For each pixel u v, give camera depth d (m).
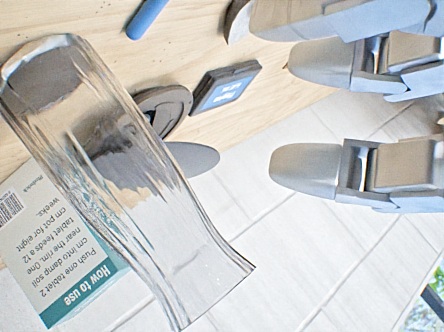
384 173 0.180
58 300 0.397
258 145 1.015
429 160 0.169
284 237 0.901
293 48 0.224
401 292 0.968
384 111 1.360
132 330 0.665
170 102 0.476
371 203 0.193
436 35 0.126
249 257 0.834
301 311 0.822
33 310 0.618
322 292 0.869
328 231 0.968
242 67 0.558
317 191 0.198
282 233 0.904
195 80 0.526
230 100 0.621
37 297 0.401
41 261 0.403
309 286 0.862
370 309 0.901
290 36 0.142
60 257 0.400
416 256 1.057
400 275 0.996
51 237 0.403
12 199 0.414
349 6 0.122
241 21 0.437
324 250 0.932
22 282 0.405
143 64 0.413
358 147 0.197
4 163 0.393
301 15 0.133
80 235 0.398
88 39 0.329
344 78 0.213
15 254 0.408
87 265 0.395
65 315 0.395
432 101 1.549
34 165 0.413
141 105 0.427
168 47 0.418
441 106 1.560
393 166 0.178
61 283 0.398
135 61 0.399
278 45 0.621
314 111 1.190
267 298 0.804
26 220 0.409
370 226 1.040
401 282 0.985
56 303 0.397
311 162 0.195
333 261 0.926
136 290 0.701
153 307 0.699
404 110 1.421
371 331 0.872
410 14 0.119
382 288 0.949
